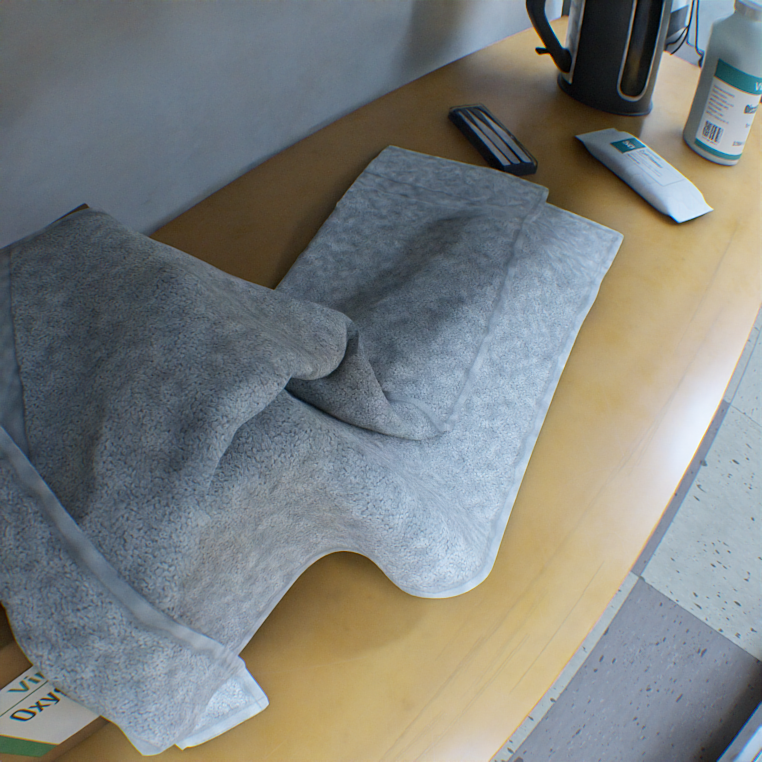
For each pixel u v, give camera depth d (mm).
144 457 215
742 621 578
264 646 343
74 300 283
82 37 392
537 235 512
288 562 326
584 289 490
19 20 333
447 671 336
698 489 684
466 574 313
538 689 327
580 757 505
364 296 486
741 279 534
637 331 490
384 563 306
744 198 620
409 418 392
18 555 192
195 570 247
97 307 276
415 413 396
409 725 316
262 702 319
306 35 591
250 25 526
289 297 367
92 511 206
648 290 519
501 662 338
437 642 347
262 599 329
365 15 637
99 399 236
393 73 748
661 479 409
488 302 463
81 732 284
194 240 550
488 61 783
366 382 369
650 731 514
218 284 326
